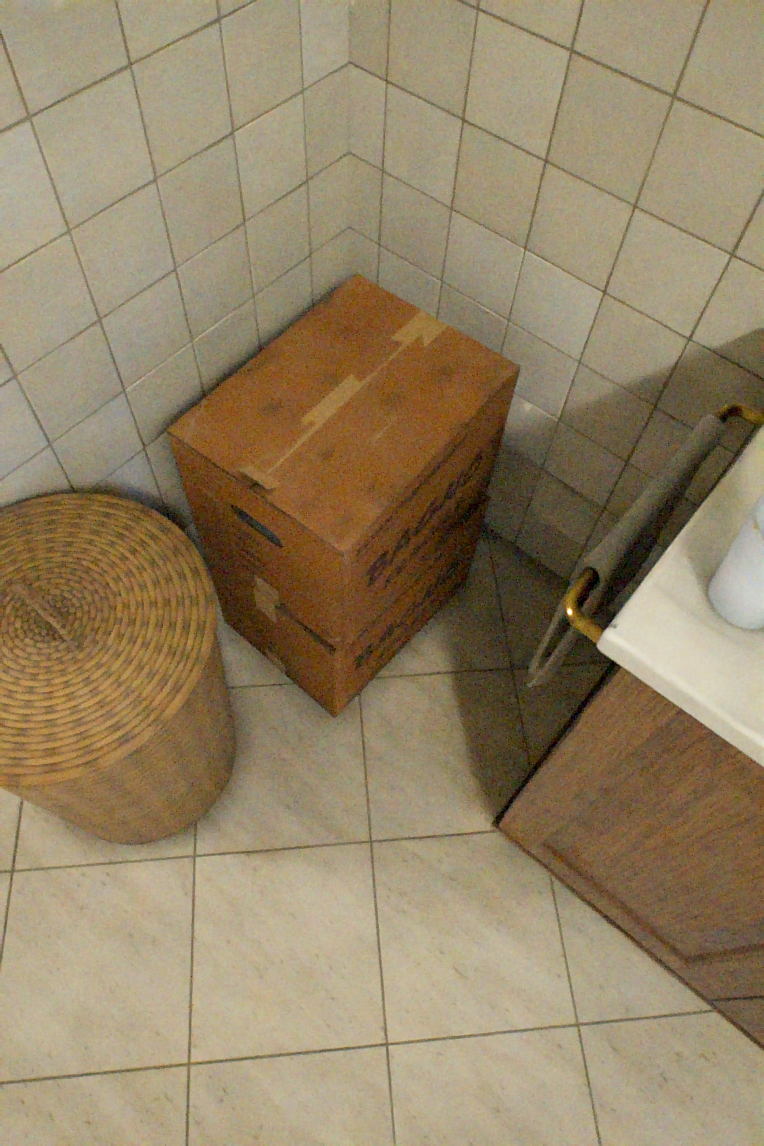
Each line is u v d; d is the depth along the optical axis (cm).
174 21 86.6
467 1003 124.3
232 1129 115.1
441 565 138.3
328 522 96.8
